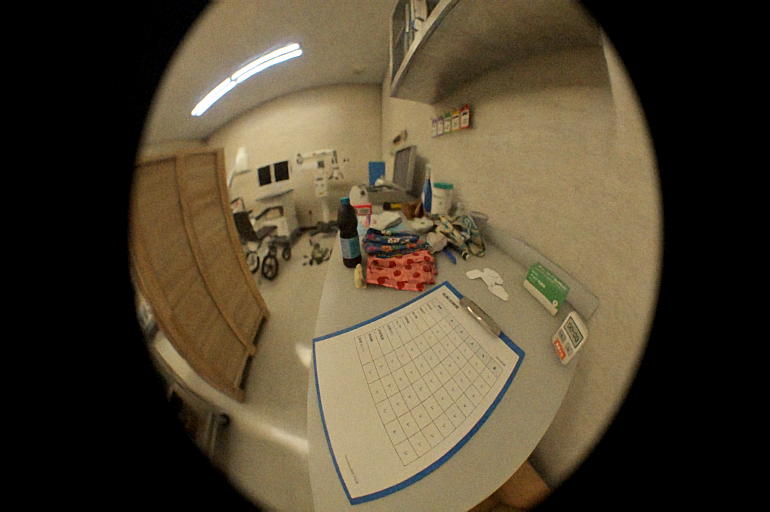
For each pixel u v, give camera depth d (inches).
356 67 63.04
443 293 11.17
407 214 27.21
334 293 11.22
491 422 2.94
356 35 36.82
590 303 3.84
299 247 85.44
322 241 93.96
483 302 10.02
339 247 18.18
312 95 75.39
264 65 28.34
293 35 22.96
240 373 14.07
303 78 58.60
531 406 2.47
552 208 9.53
